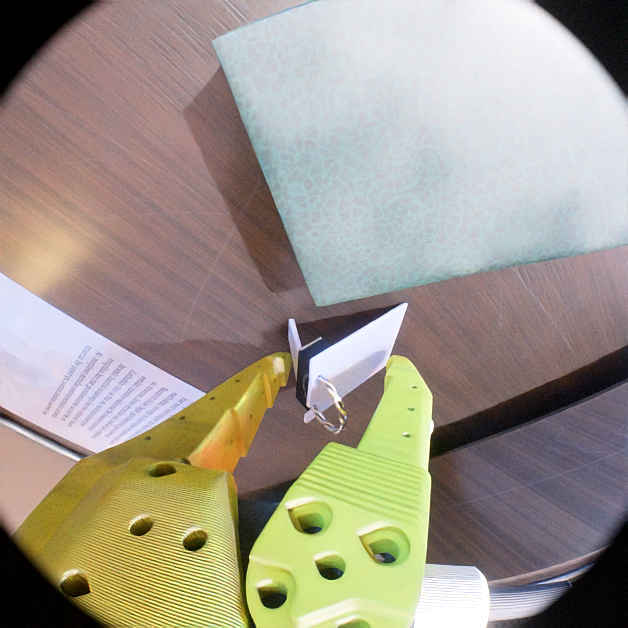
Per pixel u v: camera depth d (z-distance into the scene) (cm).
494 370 13.0
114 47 6.3
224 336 12.4
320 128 5.4
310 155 5.7
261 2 5.9
